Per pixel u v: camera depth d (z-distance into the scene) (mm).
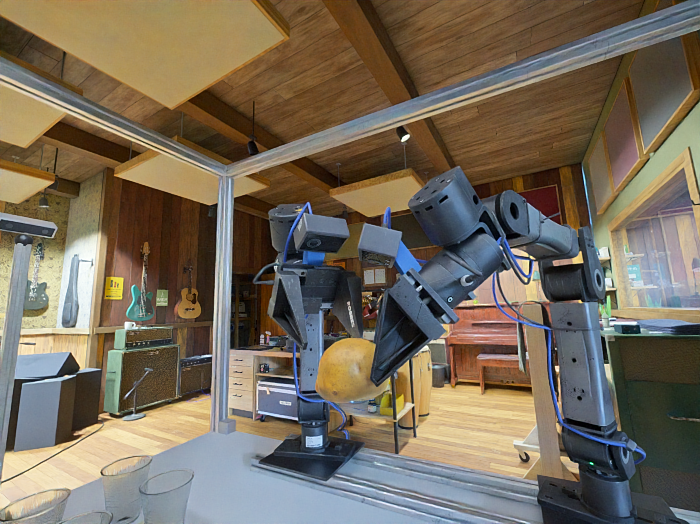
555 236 455
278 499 624
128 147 3762
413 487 649
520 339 1983
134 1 1544
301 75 2714
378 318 400
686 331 1583
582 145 4102
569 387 509
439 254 361
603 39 623
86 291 4159
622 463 455
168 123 3322
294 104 3090
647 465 1561
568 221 4597
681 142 1908
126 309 4266
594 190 3843
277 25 1704
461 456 2466
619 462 456
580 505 503
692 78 1623
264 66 2601
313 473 650
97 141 3501
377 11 2155
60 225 4732
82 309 4156
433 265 351
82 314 4139
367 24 2014
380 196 4336
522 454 2345
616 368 1663
